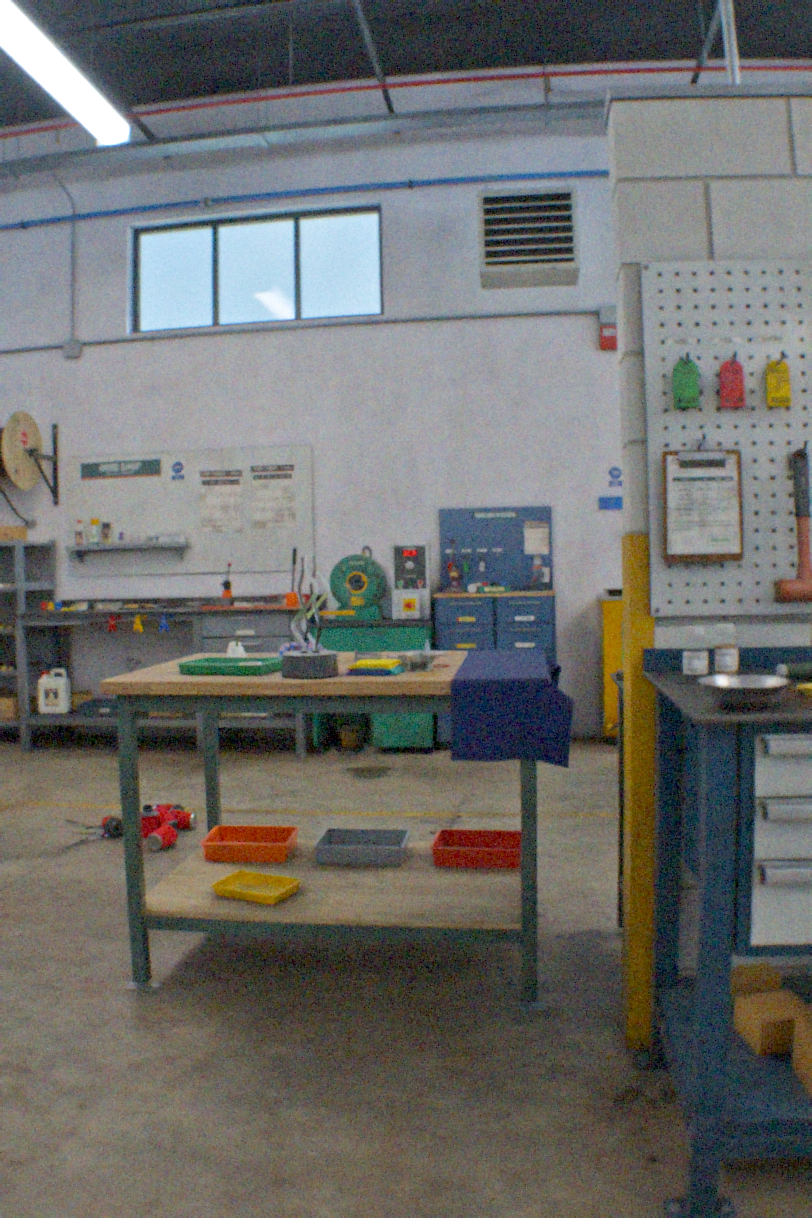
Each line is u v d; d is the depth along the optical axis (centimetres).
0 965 264.6
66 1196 158.8
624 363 209.4
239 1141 179.2
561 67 602.6
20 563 611.2
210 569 645.5
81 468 656.0
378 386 627.2
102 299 651.6
